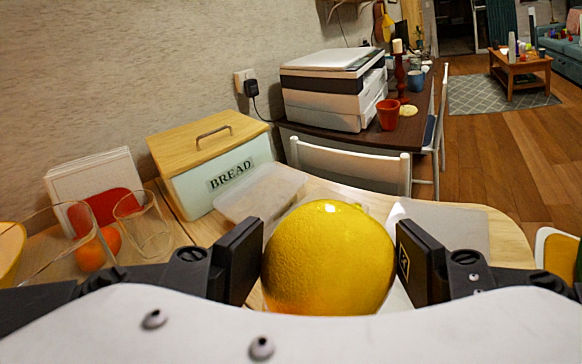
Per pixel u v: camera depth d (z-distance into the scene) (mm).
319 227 54
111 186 183
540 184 582
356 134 601
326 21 1255
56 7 210
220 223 231
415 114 669
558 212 396
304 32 1050
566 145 723
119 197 185
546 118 1079
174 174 227
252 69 688
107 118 270
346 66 643
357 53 825
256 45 763
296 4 1022
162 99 413
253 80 650
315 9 1169
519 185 647
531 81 1562
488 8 3515
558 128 903
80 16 257
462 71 2907
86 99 239
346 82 618
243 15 727
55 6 208
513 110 1403
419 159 1194
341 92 626
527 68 1510
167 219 205
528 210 483
